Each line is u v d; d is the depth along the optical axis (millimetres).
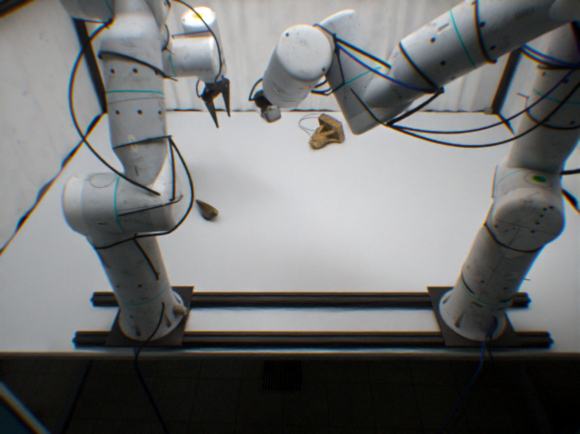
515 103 1851
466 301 958
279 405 1807
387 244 1290
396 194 1485
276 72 717
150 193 749
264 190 1501
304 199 1461
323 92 834
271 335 1007
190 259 1238
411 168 1613
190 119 1915
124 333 1000
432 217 1389
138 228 775
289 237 1312
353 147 1731
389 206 1433
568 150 740
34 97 1438
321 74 695
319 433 1718
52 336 1034
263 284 1165
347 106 751
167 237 1310
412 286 1161
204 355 1012
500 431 1726
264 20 1725
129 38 697
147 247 854
